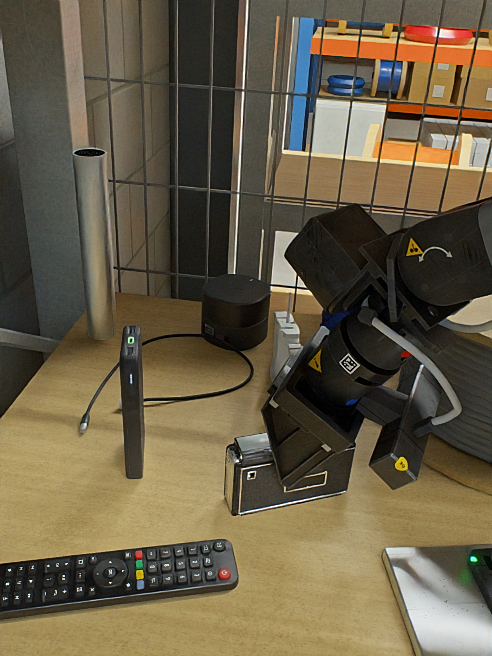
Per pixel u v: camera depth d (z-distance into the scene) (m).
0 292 0.896
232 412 0.733
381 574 0.545
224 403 0.747
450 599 0.512
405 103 0.866
